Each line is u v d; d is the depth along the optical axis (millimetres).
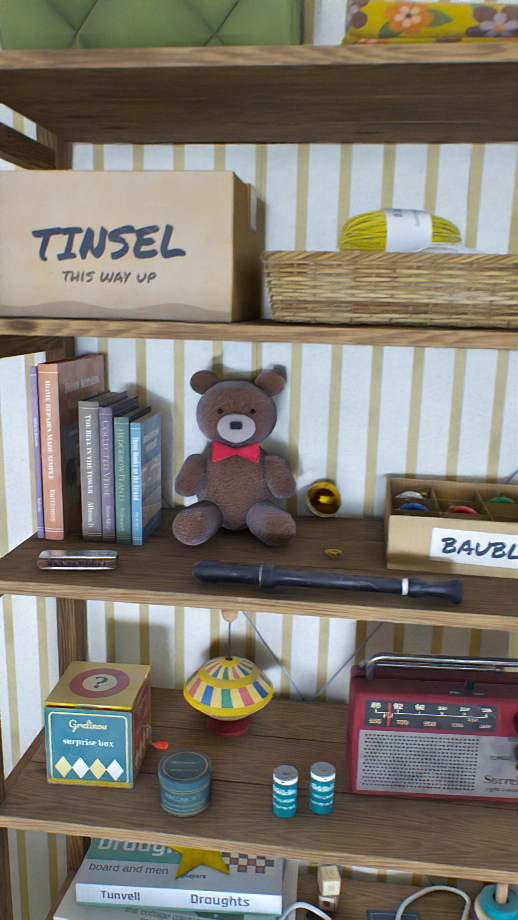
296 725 1178
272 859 1190
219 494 1044
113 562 917
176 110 899
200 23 786
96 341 1186
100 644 1307
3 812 964
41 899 1448
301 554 997
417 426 1153
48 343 1079
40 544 1013
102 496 1010
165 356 1178
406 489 1134
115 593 866
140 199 819
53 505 1024
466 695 972
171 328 789
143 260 833
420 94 807
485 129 959
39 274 855
